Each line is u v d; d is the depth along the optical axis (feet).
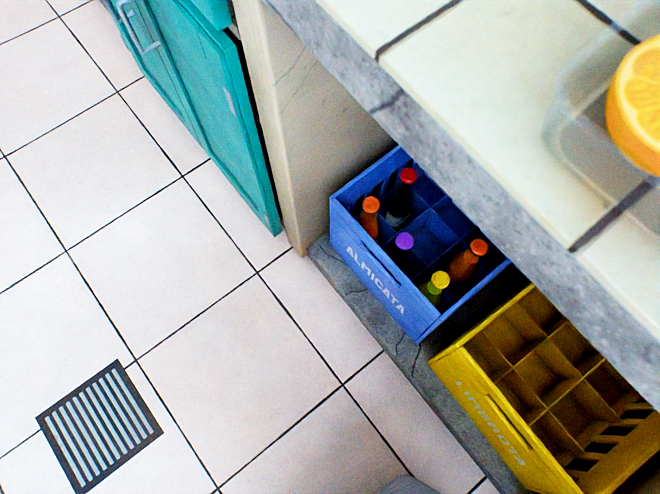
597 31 0.934
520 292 2.735
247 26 1.733
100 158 4.197
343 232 3.171
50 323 3.701
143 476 3.337
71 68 4.523
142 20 2.759
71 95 4.420
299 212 3.087
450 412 3.301
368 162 3.204
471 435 3.251
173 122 4.326
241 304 3.756
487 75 0.898
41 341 3.654
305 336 3.672
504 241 0.950
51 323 3.701
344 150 2.810
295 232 3.400
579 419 3.263
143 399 3.510
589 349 3.401
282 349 3.638
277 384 3.550
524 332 3.370
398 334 3.483
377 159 3.270
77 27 4.689
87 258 3.882
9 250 3.903
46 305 3.749
